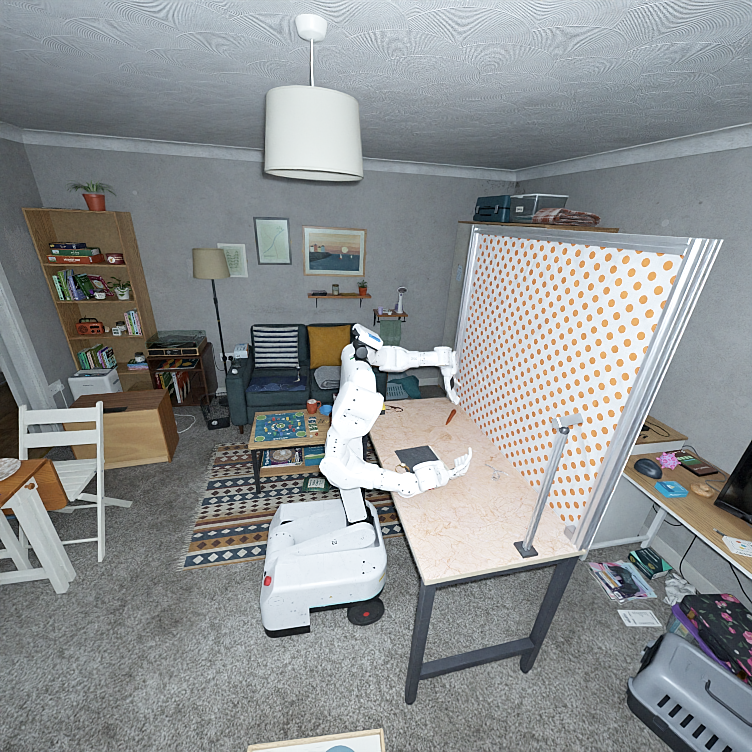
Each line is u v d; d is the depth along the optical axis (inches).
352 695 58.11
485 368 72.38
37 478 66.52
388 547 84.56
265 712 55.63
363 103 63.57
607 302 43.46
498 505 55.41
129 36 42.76
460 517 52.80
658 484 64.46
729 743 47.19
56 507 69.87
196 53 46.51
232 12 36.44
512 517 53.27
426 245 140.98
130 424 100.64
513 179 136.58
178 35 41.90
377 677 60.55
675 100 54.63
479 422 75.97
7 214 97.83
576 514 50.25
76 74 56.30
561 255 50.44
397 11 34.82
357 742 52.15
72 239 116.23
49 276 111.14
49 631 64.71
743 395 68.75
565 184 111.97
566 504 52.06
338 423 46.03
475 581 77.57
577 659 64.46
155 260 124.37
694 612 65.01
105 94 65.82
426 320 154.81
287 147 37.80
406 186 130.39
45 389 108.51
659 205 83.14
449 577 44.13
